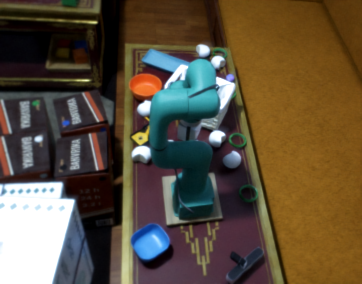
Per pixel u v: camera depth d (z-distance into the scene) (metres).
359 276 1.496
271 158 1.768
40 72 2.226
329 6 2.622
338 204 1.685
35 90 2.276
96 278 1.704
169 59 1.790
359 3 2.259
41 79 2.184
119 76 2.498
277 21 2.474
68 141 1.596
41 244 0.579
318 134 1.925
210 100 1.014
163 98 0.983
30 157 1.520
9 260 0.555
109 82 2.437
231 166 1.467
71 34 2.419
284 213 1.602
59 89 2.318
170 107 0.985
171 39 2.838
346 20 2.405
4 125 1.581
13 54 2.268
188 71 1.054
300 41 2.390
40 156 1.533
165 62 1.773
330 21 2.614
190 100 0.998
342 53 2.405
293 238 1.539
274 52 2.265
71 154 1.559
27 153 1.528
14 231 0.582
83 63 2.333
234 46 2.230
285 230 1.555
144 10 2.986
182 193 1.279
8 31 2.365
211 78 1.039
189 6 3.144
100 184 1.596
